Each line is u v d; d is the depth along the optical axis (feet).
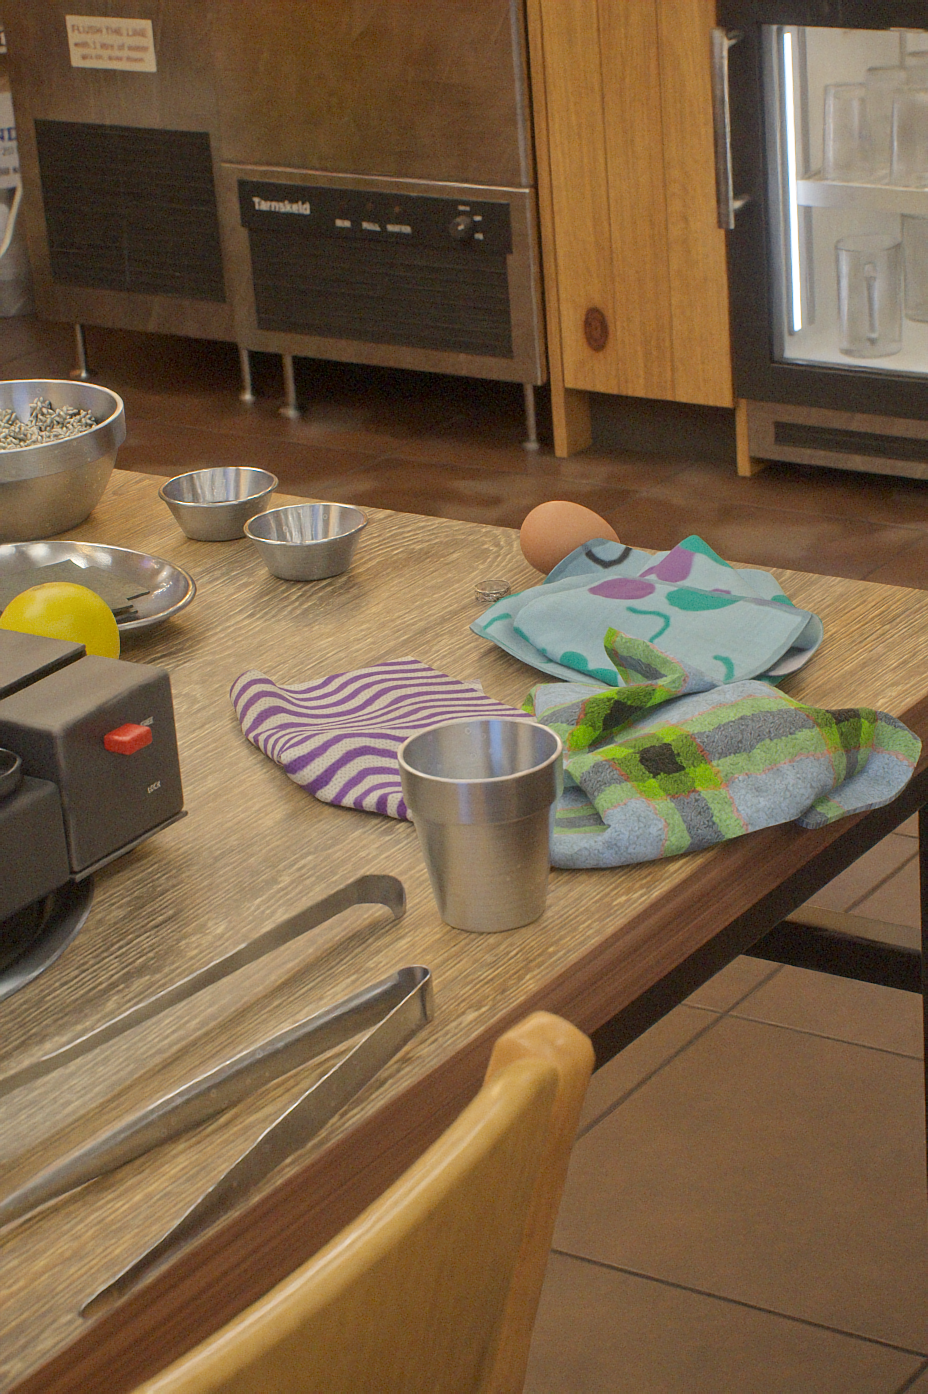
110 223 15.728
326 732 5.436
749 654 5.662
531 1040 3.714
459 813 4.768
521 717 5.567
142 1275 4.056
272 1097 4.466
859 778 5.340
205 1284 4.149
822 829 5.355
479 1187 3.520
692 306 13.983
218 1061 4.571
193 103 15.212
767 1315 8.247
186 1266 4.110
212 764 5.535
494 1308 3.794
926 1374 7.965
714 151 13.383
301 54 14.576
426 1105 4.507
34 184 15.911
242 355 15.691
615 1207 8.770
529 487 14.274
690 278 13.941
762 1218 8.668
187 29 15.085
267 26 14.626
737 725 5.193
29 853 4.943
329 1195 4.347
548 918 4.911
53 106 15.678
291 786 5.428
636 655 5.437
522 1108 3.573
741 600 5.788
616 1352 8.143
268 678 5.748
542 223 14.256
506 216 14.261
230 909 5.015
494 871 4.820
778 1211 8.695
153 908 5.037
